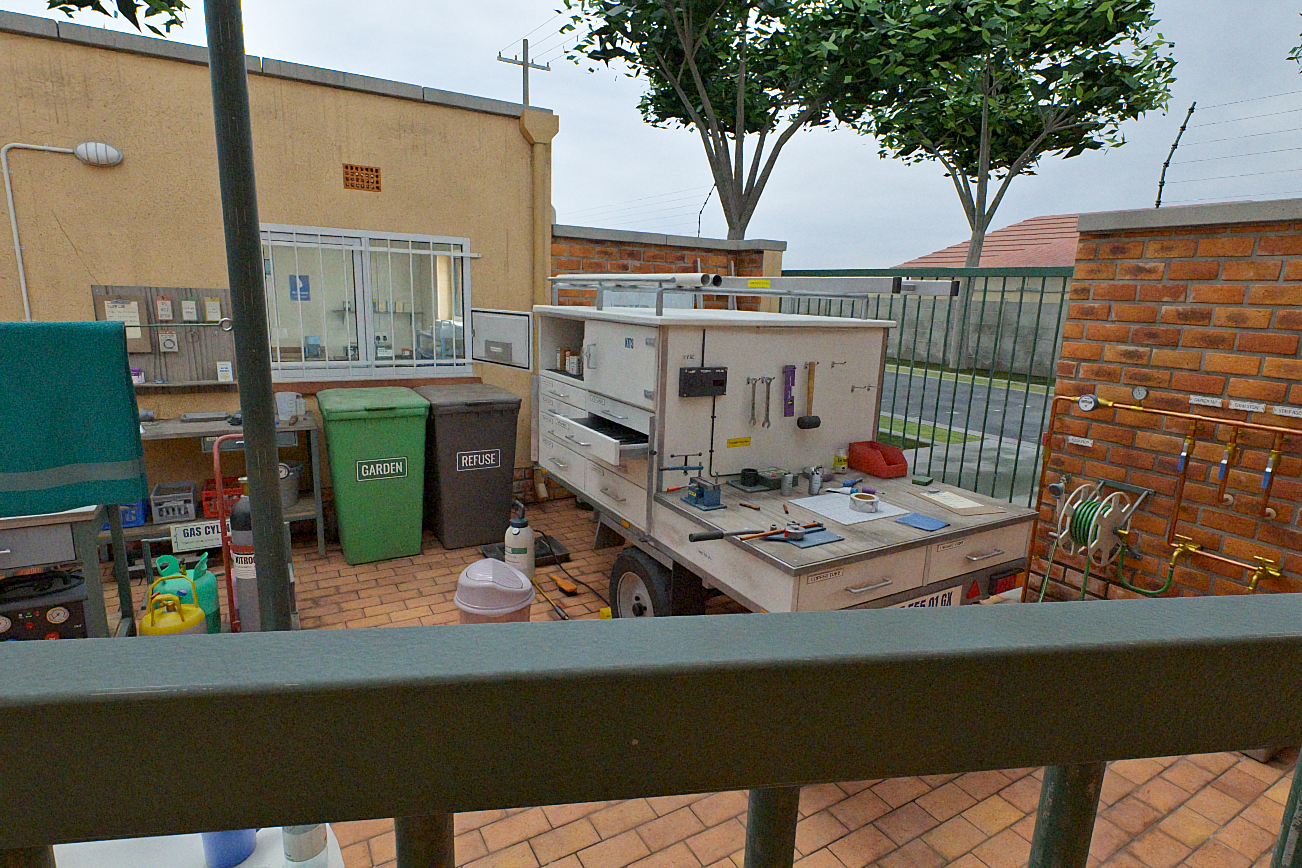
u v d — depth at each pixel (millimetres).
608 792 179
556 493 5590
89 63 3644
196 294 4069
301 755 164
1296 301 2845
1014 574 2722
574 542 4676
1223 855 2184
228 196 1280
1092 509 3322
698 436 2866
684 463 2698
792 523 2365
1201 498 3186
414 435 4142
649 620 198
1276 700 208
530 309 5166
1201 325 3136
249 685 160
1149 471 3367
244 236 1301
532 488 5470
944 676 187
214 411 4250
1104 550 3308
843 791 2408
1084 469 3634
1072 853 219
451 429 4250
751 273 5903
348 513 4060
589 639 186
